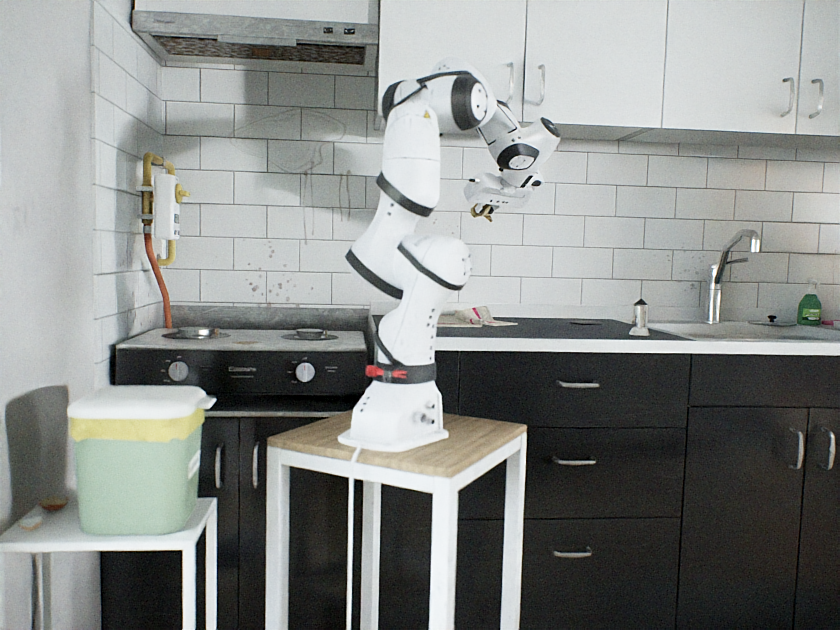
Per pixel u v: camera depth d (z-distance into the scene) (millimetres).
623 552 1840
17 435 1273
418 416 1347
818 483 1877
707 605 1876
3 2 1194
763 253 2406
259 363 1752
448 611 1224
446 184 2284
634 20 1976
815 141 2239
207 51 2051
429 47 1929
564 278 2347
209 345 1744
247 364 1749
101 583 1717
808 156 2393
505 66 1953
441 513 1209
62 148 1451
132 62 1874
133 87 1886
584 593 1839
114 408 1149
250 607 1758
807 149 2390
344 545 1767
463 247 1357
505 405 1777
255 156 2219
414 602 1797
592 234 2344
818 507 1882
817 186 2405
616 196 2341
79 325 1561
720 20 2000
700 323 2300
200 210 2217
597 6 1963
